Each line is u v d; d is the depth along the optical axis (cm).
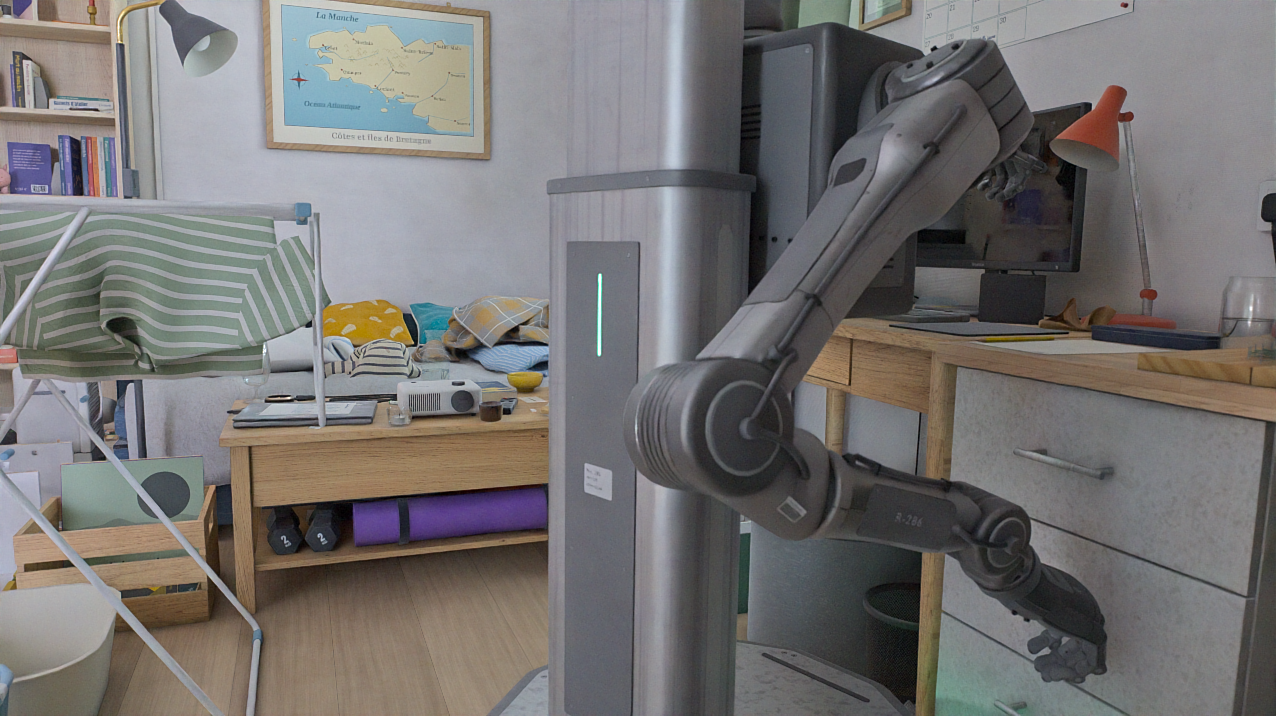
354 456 208.3
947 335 132.0
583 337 93.0
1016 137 80.2
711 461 61.8
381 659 182.0
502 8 405.1
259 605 208.2
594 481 93.4
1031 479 110.4
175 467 219.2
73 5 341.8
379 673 176.0
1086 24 170.0
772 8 99.5
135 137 357.7
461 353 344.5
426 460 214.7
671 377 65.8
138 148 358.6
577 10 92.6
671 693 88.6
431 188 403.6
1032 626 110.9
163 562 193.8
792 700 117.5
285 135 377.6
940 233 189.4
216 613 203.2
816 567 170.4
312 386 256.1
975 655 120.6
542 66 415.3
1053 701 108.0
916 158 73.2
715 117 84.6
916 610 163.0
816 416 265.5
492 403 243.8
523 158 417.5
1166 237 156.2
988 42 81.0
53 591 173.9
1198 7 148.9
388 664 179.9
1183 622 91.5
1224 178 145.8
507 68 409.4
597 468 92.8
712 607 89.7
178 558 194.9
